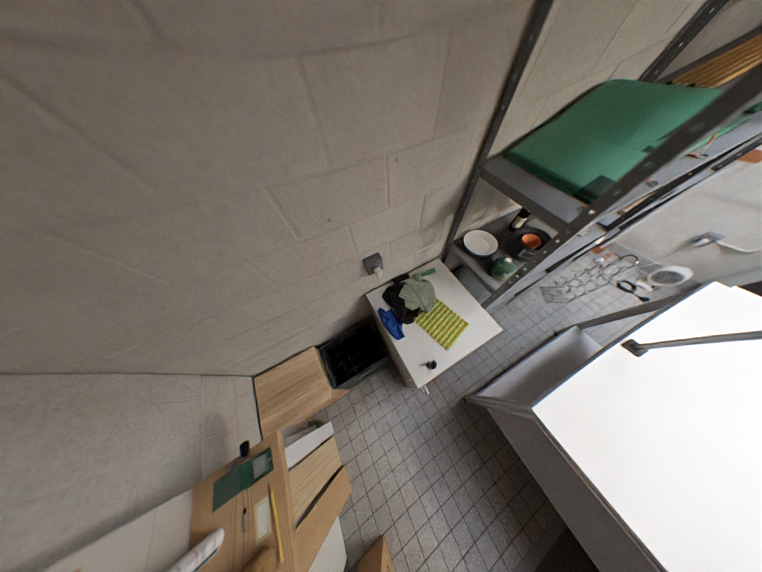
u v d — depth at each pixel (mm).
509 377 1381
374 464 1330
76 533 494
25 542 455
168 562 536
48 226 353
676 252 1929
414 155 552
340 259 727
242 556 556
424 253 1046
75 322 477
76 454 527
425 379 812
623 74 799
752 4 927
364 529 1201
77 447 531
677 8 711
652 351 862
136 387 660
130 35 269
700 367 837
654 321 927
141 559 505
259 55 310
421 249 997
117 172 333
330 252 672
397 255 917
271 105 346
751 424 757
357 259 780
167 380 739
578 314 1878
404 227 778
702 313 948
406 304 936
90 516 512
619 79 752
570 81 675
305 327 1000
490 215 1110
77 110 288
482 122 595
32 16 250
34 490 477
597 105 694
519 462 1345
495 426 1435
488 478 1304
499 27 449
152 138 321
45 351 502
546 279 2077
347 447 1373
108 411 592
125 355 602
